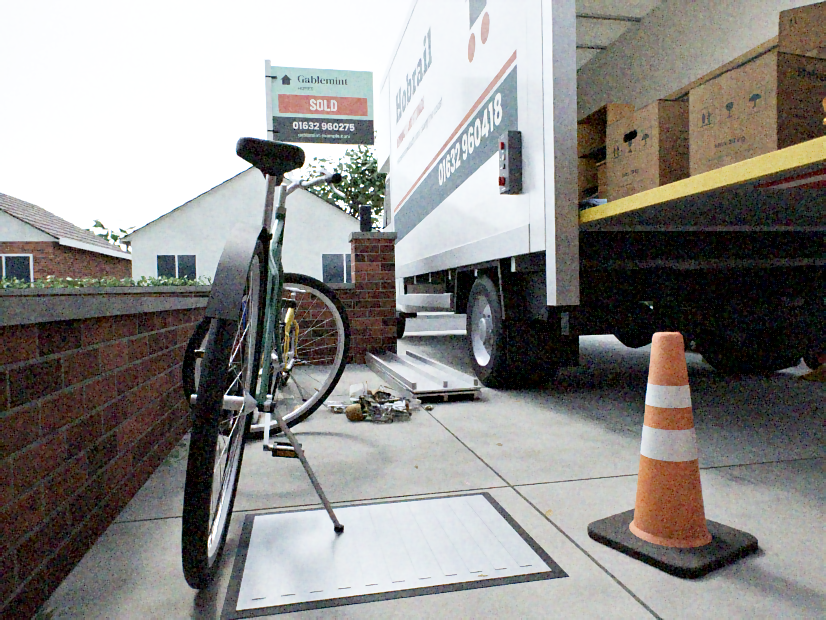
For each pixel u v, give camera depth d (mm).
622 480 1691
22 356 1009
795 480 1658
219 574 1167
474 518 1422
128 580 1151
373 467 1873
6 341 955
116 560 1241
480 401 2979
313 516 1453
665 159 1997
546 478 1724
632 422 2430
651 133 2025
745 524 1357
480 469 1827
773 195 1742
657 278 2673
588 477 1725
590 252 2452
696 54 4548
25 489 1006
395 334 4763
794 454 1915
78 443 1249
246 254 976
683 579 1106
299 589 1094
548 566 1168
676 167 2009
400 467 1866
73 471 1218
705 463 1838
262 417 2698
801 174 1422
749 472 1739
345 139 4676
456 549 1248
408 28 5109
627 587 1081
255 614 1014
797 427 2282
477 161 3267
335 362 2416
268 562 1206
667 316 2664
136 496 1645
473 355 3623
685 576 1109
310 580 1125
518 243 2680
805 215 2249
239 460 1432
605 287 2795
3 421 939
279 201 1989
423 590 1084
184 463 1966
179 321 2328
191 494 856
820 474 1706
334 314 2315
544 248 2413
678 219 2289
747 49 4037
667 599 1036
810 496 1529
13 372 976
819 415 2485
